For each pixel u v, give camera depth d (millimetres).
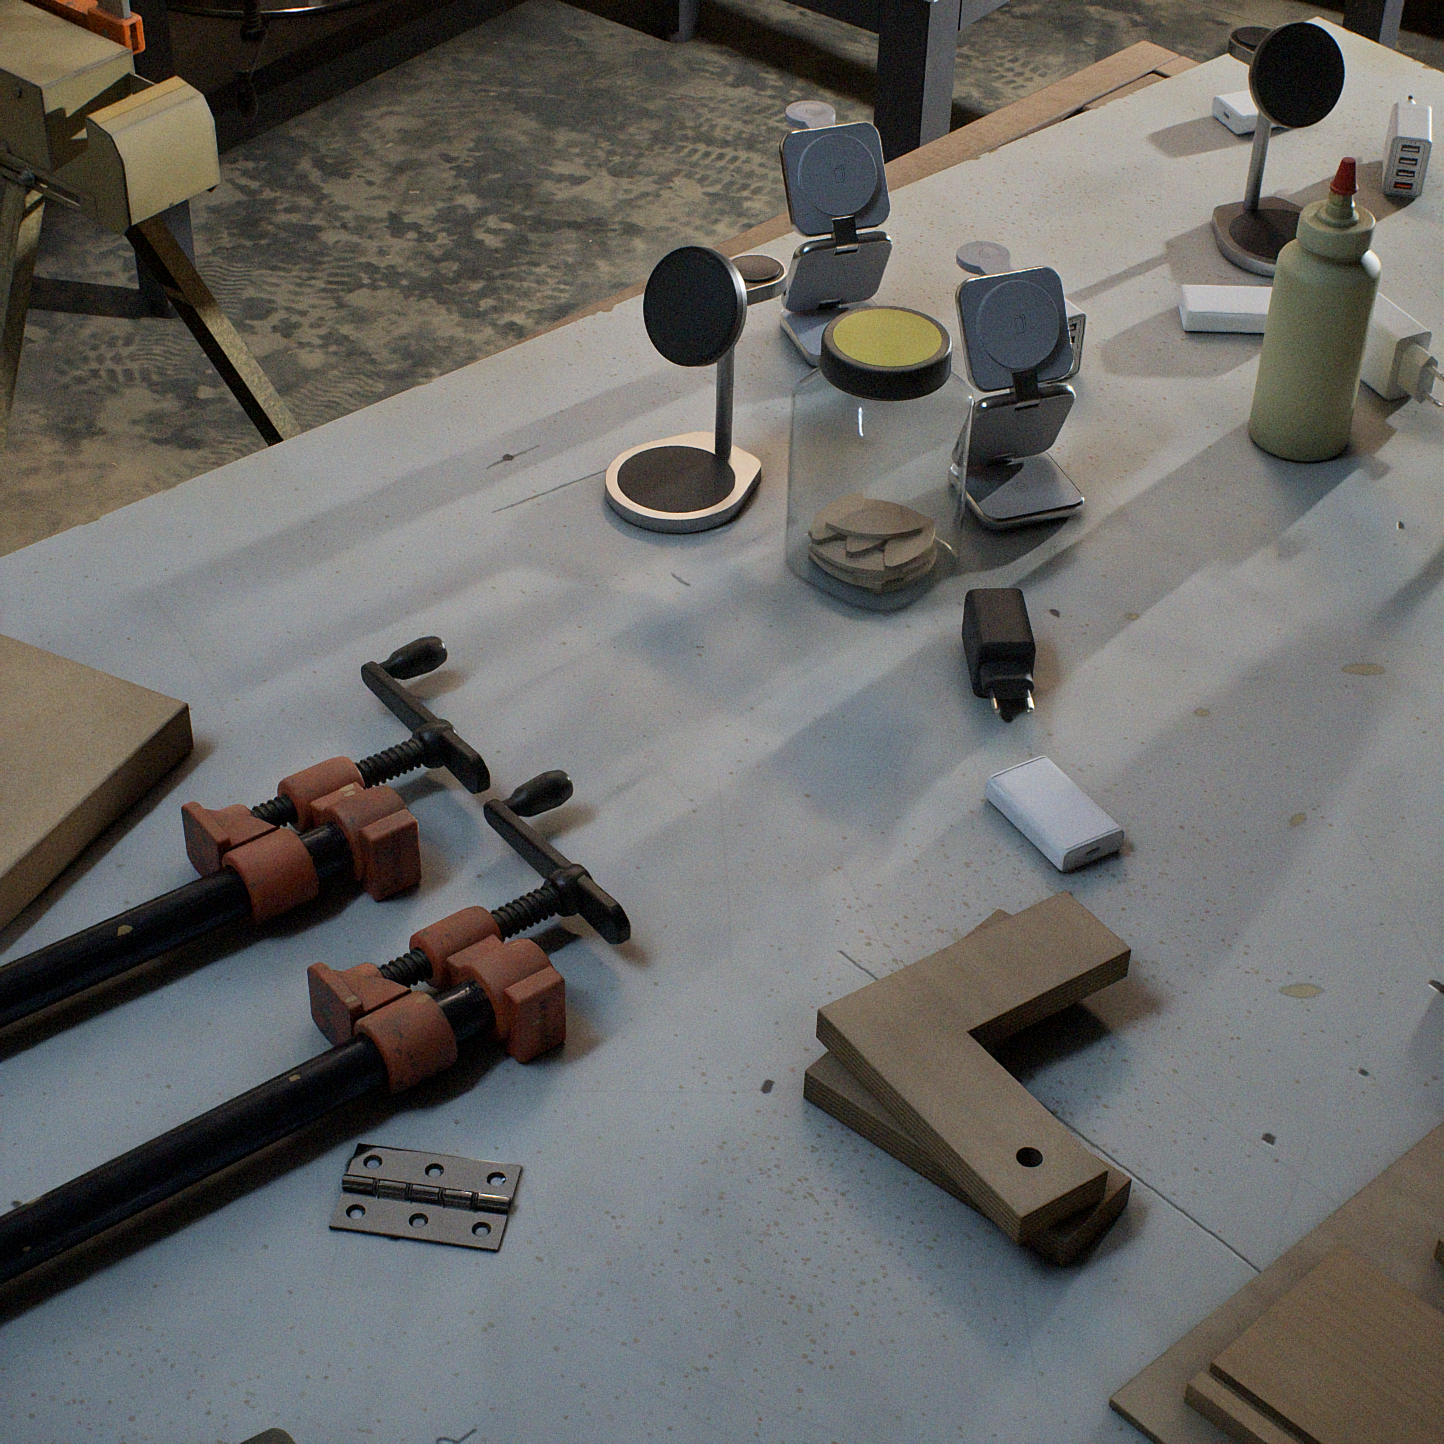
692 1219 1219
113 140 2089
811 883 1390
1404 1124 1273
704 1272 1196
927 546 1578
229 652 1525
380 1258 1198
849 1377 1155
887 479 1672
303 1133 1253
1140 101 2070
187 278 2373
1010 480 1655
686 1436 1130
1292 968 1351
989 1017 1267
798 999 1326
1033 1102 1227
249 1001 1317
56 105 2137
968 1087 1233
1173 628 1563
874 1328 1175
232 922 1341
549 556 1602
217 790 1435
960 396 1746
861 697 1508
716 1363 1159
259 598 1564
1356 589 1596
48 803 1375
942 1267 1201
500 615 1557
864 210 1748
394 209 3413
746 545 1615
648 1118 1265
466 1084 1278
